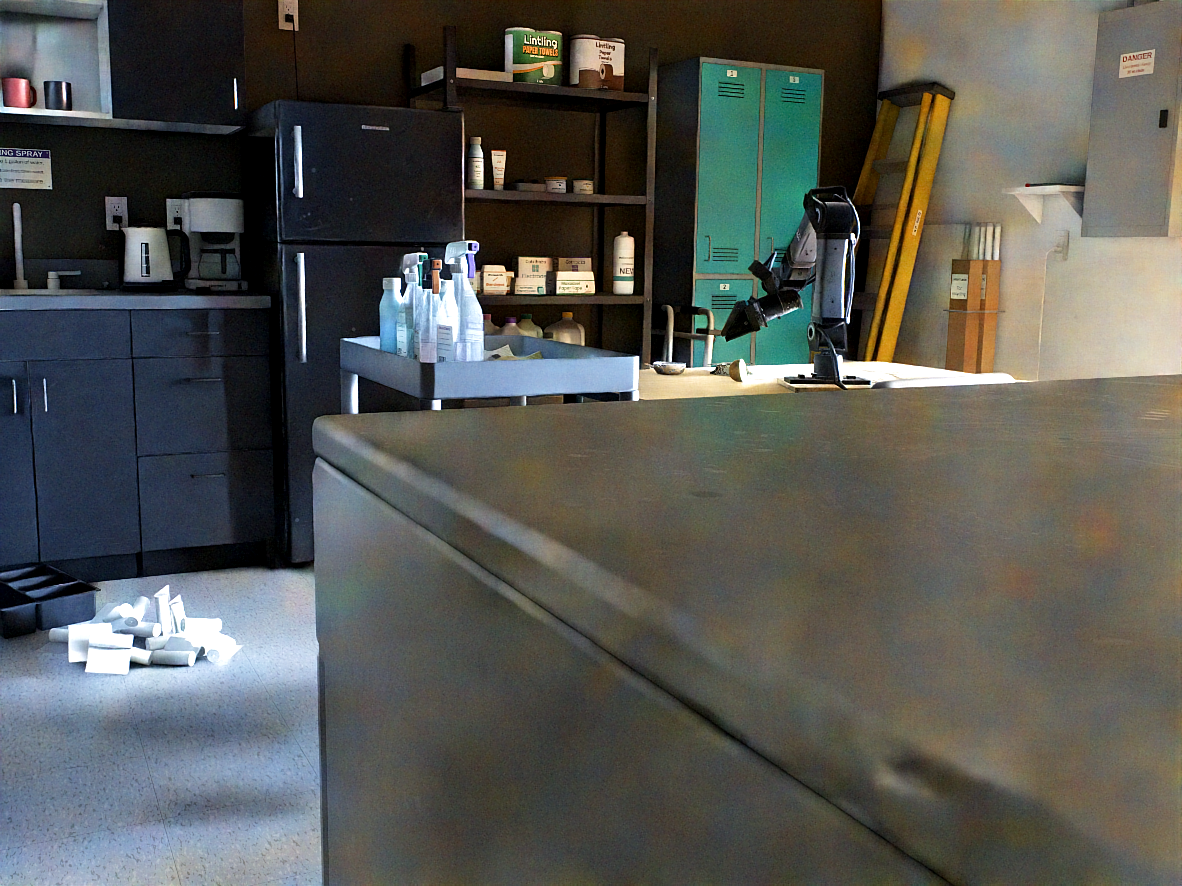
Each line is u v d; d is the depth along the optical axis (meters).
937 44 5.070
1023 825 0.180
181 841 2.096
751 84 4.677
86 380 3.525
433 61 4.466
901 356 5.268
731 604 0.282
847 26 5.301
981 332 4.809
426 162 3.799
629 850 0.298
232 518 3.784
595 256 4.885
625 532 0.353
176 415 3.658
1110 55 4.170
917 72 5.189
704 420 0.594
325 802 0.609
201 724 2.610
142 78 3.725
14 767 2.380
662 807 0.281
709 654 0.259
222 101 3.843
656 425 0.574
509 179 4.676
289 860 2.037
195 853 2.056
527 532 0.355
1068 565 0.324
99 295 3.520
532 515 0.374
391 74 4.401
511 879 0.374
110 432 3.578
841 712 0.220
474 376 2.163
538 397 4.374
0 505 3.470
